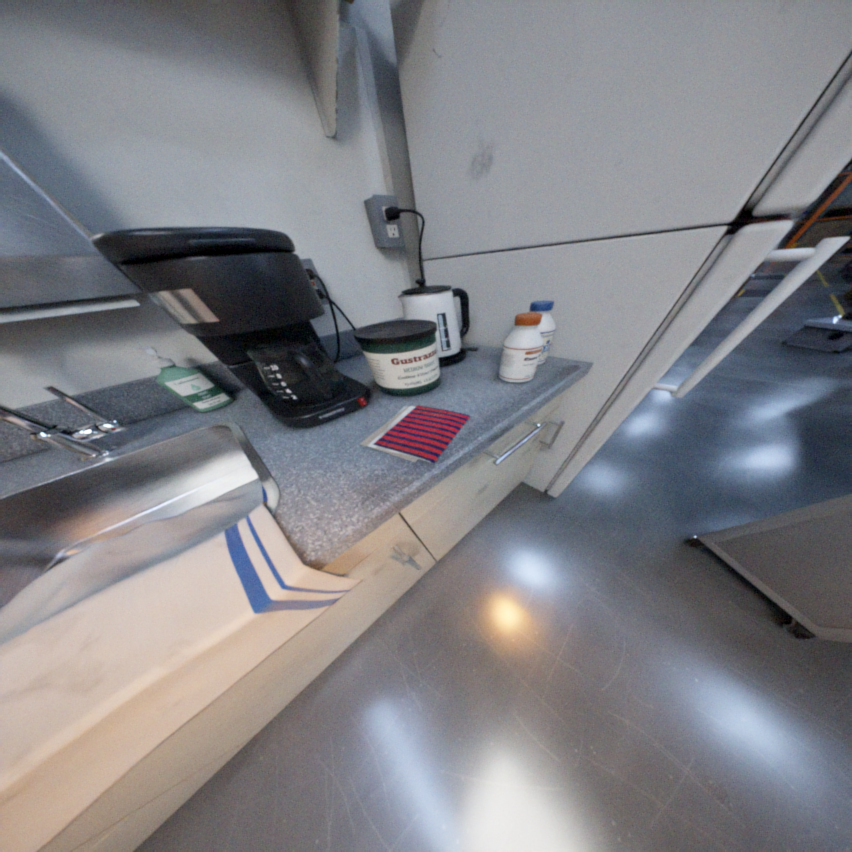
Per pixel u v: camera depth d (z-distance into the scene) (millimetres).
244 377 448
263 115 405
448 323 548
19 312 325
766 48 243
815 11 221
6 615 254
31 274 297
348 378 519
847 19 216
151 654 175
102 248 207
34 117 297
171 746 305
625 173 353
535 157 403
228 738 432
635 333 476
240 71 369
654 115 308
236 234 228
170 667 166
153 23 311
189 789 450
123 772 203
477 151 448
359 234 595
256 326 279
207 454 490
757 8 235
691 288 394
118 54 307
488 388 492
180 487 492
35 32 273
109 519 442
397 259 692
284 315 288
